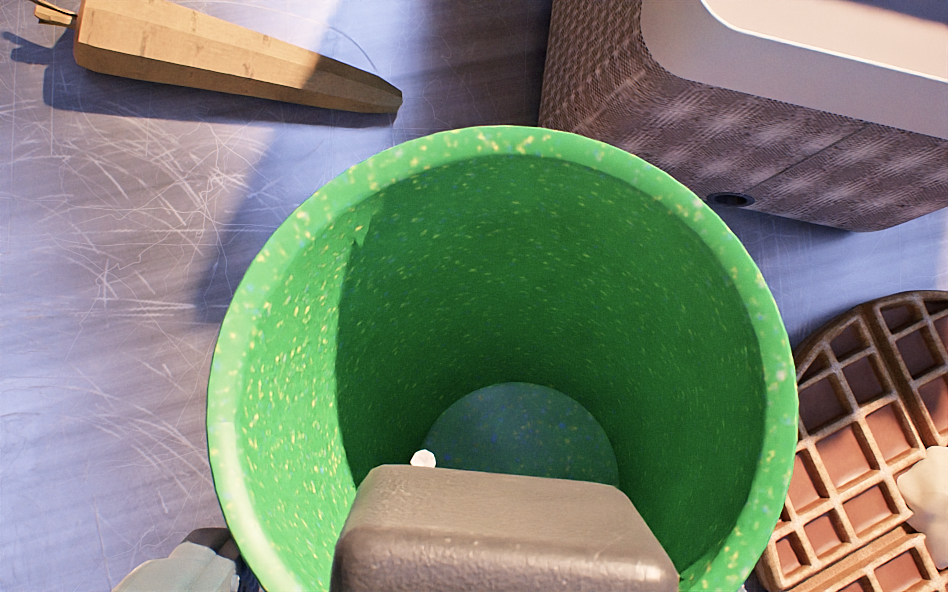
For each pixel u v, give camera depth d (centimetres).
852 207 45.0
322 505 19.5
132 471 40.8
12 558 39.4
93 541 40.2
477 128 17.7
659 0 33.6
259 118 44.0
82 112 42.3
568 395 26.4
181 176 42.9
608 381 24.1
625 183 17.5
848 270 49.4
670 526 19.9
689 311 18.7
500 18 47.1
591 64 39.2
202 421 41.7
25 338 40.6
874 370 47.5
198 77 41.6
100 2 40.0
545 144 17.6
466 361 25.0
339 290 19.2
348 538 8.4
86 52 40.3
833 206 45.2
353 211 17.8
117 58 40.5
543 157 17.7
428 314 22.2
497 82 46.7
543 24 47.6
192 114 43.3
